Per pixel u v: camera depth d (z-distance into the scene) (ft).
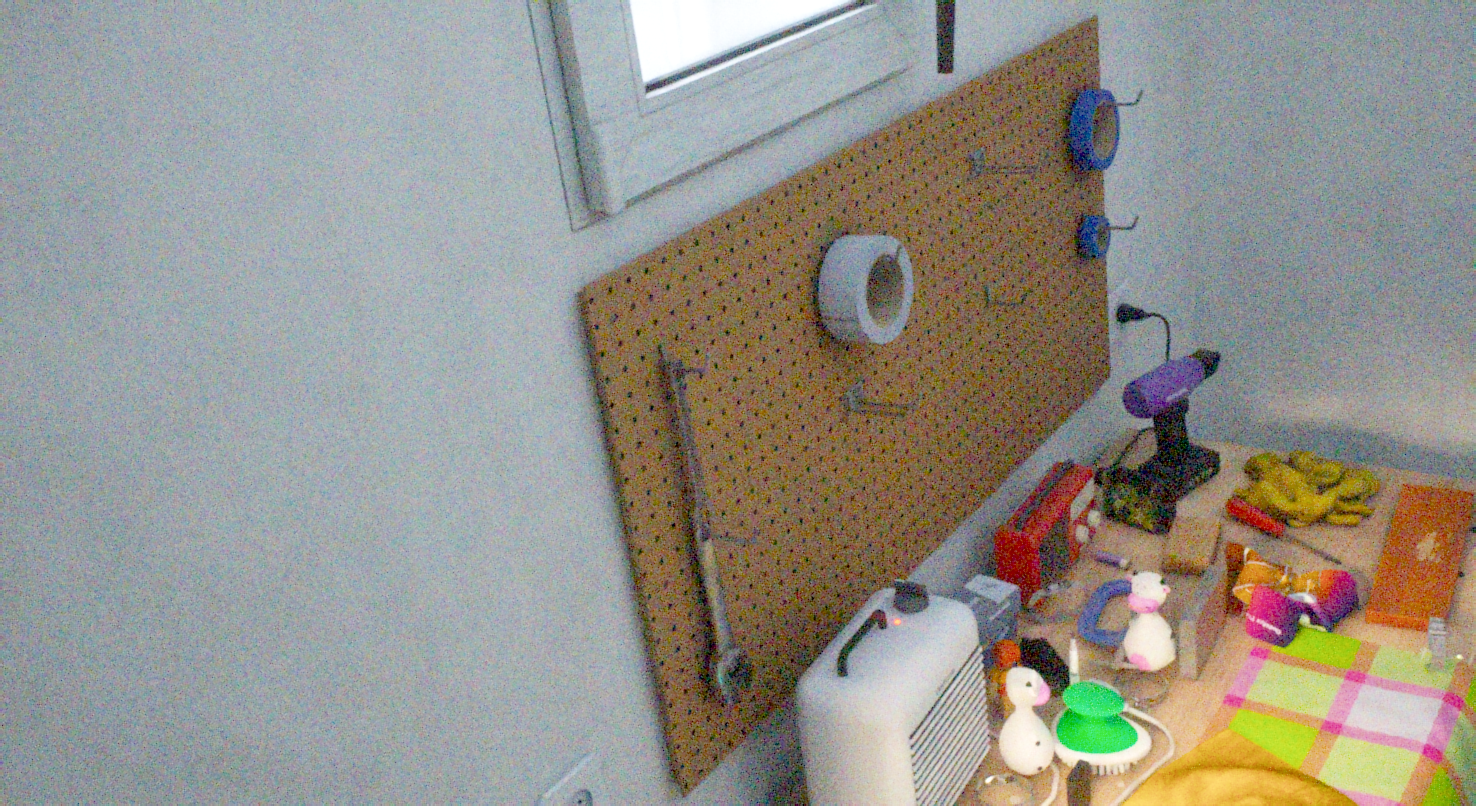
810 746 4.761
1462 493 6.398
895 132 5.233
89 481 2.973
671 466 4.438
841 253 4.895
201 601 3.230
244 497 3.283
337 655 3.569
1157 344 7.949
